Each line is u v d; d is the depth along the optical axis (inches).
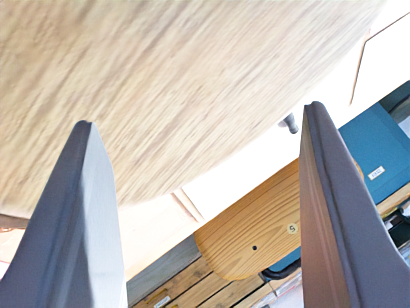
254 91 5.21
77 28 2.95
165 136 4.94
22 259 2.03
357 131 72.44
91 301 2.47
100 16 2.98
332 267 2.07
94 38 3.12
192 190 18.49
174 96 4.38
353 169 2.11
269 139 18.48
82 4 2.79
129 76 3.73
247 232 35.87
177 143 5.23
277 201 35.80
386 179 71.07
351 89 18.94
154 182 5.74
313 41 4.91
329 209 2.03
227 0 3.56
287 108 6.13
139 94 4.03
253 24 4.05
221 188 20.21
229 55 4.29
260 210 35.88
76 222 2.24
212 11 3.59
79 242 2.29
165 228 21.07
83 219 2.33
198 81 4.39
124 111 4.11
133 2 3.03
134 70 3.70
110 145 4.46
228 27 3.90
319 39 4.95
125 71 3.64
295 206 35.67
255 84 5.08
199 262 76.07
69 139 2.41
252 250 35.81
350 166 2.11
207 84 4.53
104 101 3.82
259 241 35.85
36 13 2.64
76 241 2.25
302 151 2.60
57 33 2.88
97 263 2.55
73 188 2.24
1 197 4.05
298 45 4.82
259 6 3.85
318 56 5.30
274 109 5.93
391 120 71.55
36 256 2.03
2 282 1.98
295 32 4.56
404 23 16.05
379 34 15.79
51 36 2.87
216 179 18.96
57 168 2.30
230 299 74.67
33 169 4.01
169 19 3.39
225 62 4.36
